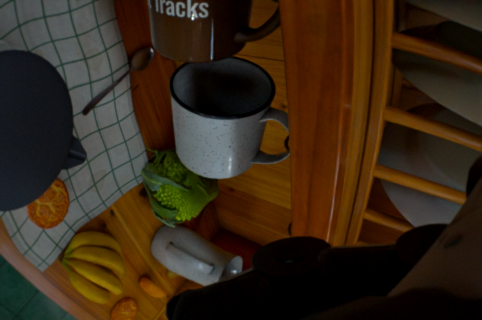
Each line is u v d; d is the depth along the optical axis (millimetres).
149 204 698
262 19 464
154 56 588
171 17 190
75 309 555
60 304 516
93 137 520
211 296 62
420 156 256
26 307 1265
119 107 553
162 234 729
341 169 171
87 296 484
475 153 230
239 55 538
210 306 60
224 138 247
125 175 612
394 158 281
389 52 168
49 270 484
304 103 149
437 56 149
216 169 277
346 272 62
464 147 241
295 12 120
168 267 710
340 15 110
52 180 176
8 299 1151
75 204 517
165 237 720
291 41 131
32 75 143
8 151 139
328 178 171
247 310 60
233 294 63
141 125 615
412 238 63
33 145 154
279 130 601
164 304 853
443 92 161
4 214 384
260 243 934
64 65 425
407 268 54
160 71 615
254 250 928
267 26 195
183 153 280
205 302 61
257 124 251
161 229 742
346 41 118
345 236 300
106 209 589
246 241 957
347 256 65
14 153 143
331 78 131
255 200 799
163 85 634
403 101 412
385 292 56
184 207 590
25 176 154
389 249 63
